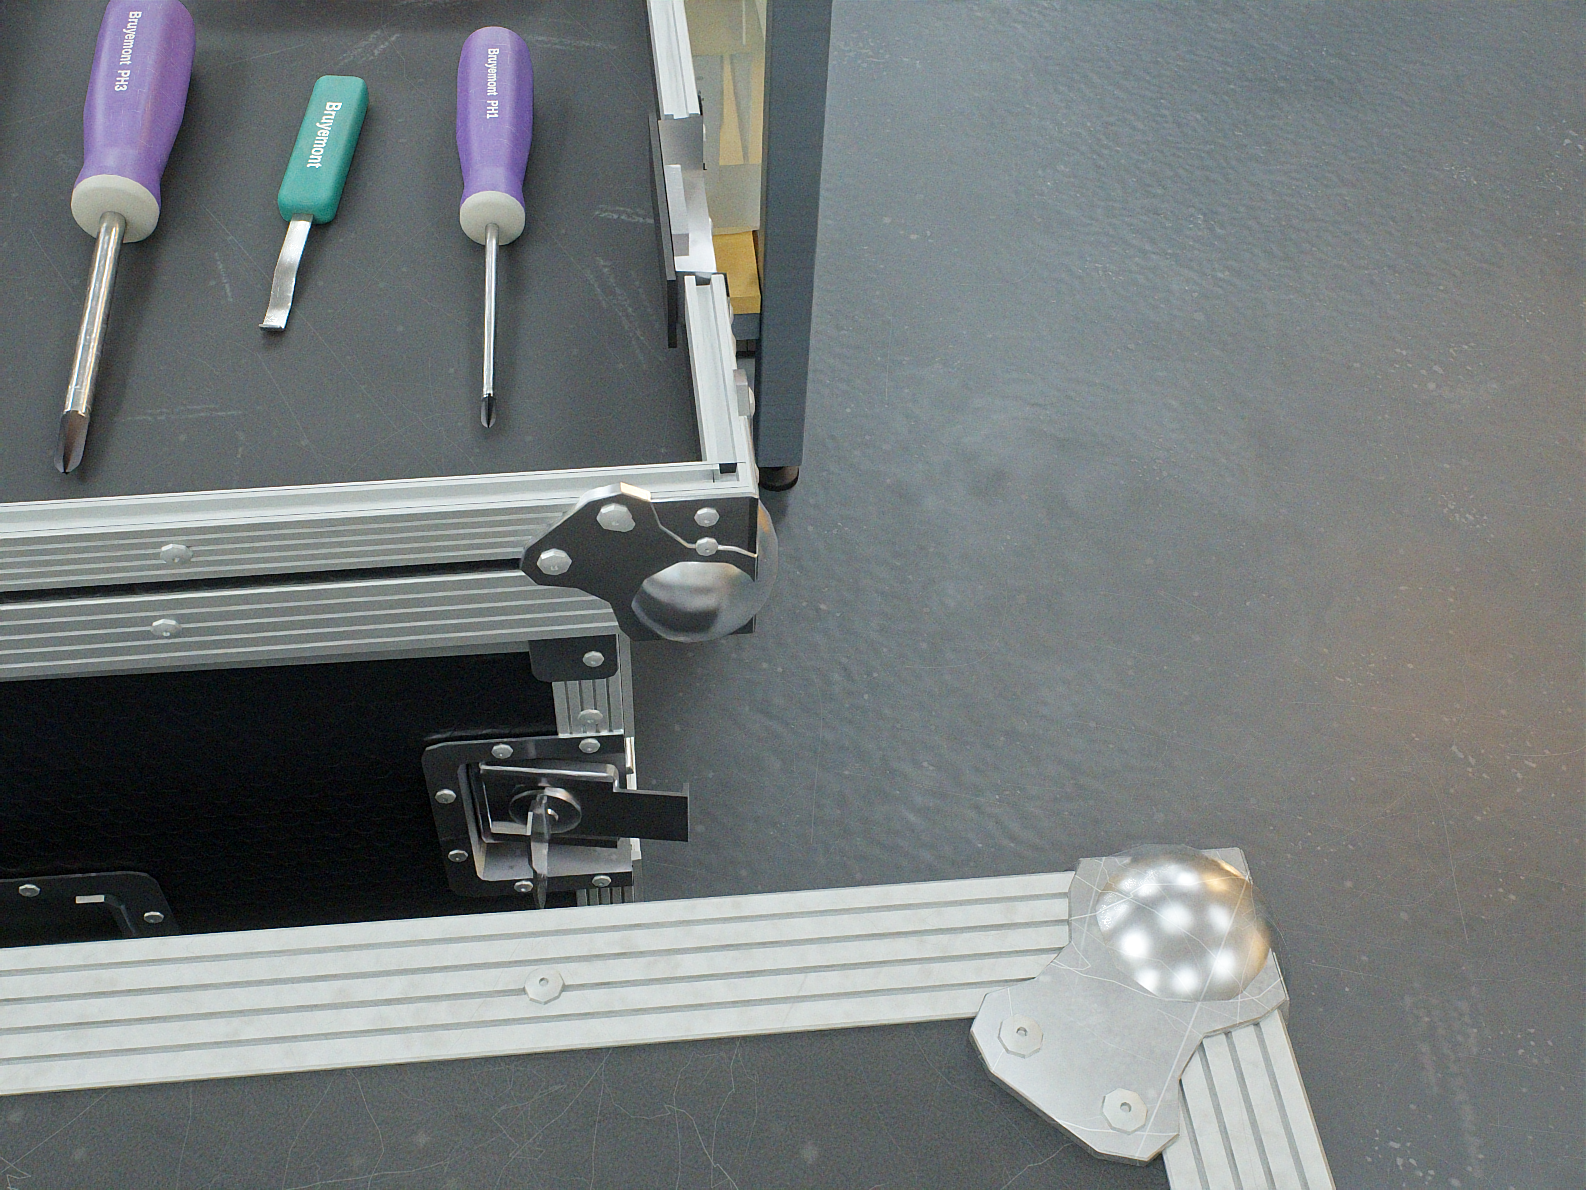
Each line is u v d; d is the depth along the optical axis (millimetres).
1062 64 1921
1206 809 1290
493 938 349
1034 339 1623
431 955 345
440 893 641
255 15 668
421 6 677
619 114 638
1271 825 1284
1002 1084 333
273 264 577
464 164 592
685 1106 329
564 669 539
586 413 540
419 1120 325
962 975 347
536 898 599
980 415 1553
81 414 517
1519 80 1939
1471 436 1563
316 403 538
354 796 585
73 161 607
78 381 524
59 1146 319
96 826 583
